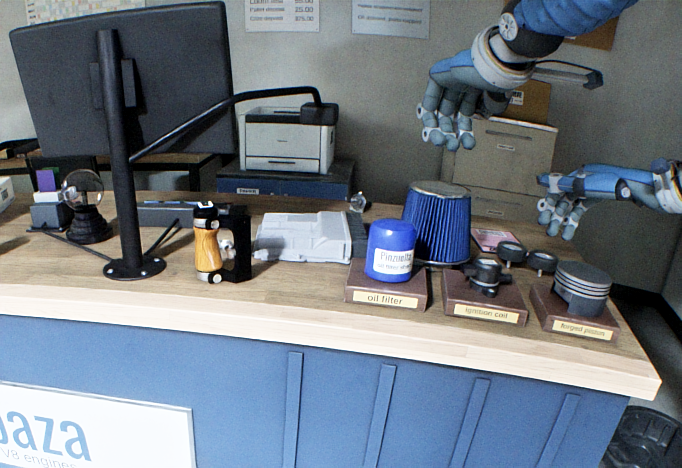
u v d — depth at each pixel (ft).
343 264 3.165
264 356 2.924
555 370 2.310
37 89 2.727
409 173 9.435
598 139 7.705
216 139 2.725
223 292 2.912
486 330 2.496
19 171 9.476
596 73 1.689
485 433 2.777
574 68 7.109
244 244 2.873
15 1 9.162
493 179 7.323
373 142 9.289
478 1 7.017
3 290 3.138
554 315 2.414
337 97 8.962
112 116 2.623
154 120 2.728
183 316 2.789
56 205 3.854
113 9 8.903
